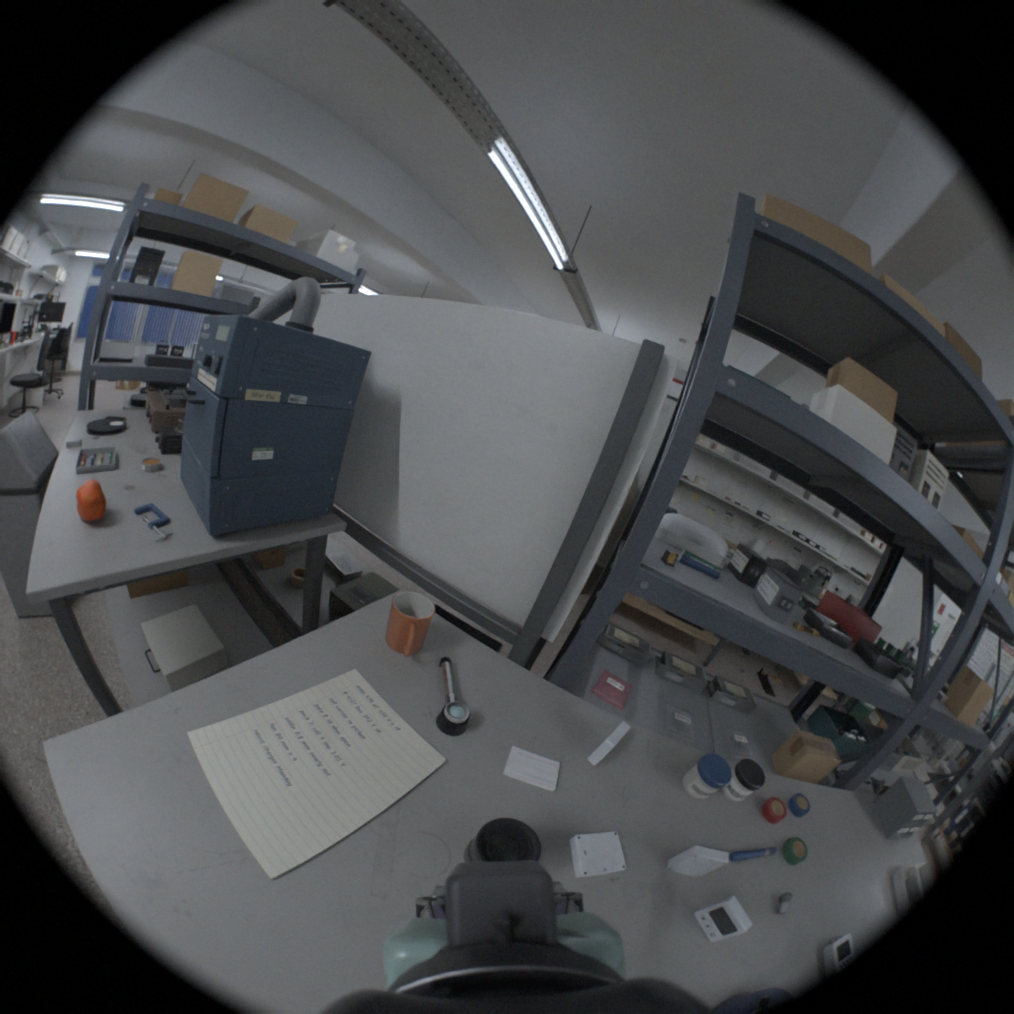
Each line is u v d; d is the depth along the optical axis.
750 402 0.502
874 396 0.397
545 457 0.623
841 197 0.490
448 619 1.423
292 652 0.433
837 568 2.113
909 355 0.366
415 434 0.741
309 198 2.228
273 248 1.032
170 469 0.575
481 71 0.648
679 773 0.419
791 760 0.537
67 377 1.984
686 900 0.165
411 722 0.413
